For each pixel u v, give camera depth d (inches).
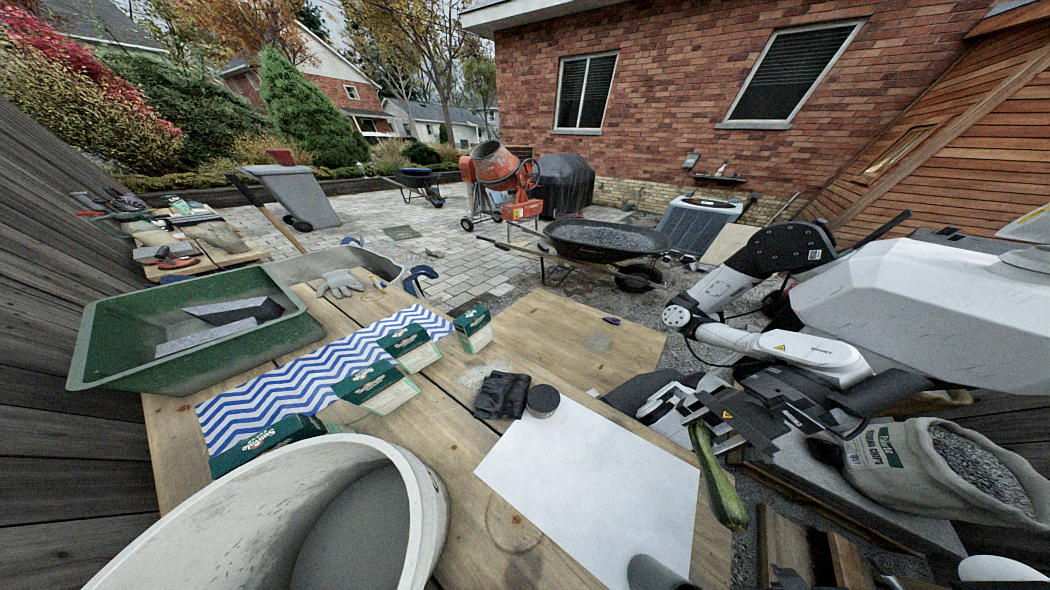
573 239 69.34
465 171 112.82
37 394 16.85
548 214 146.00
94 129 127.38
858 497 30.22
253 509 10.31
